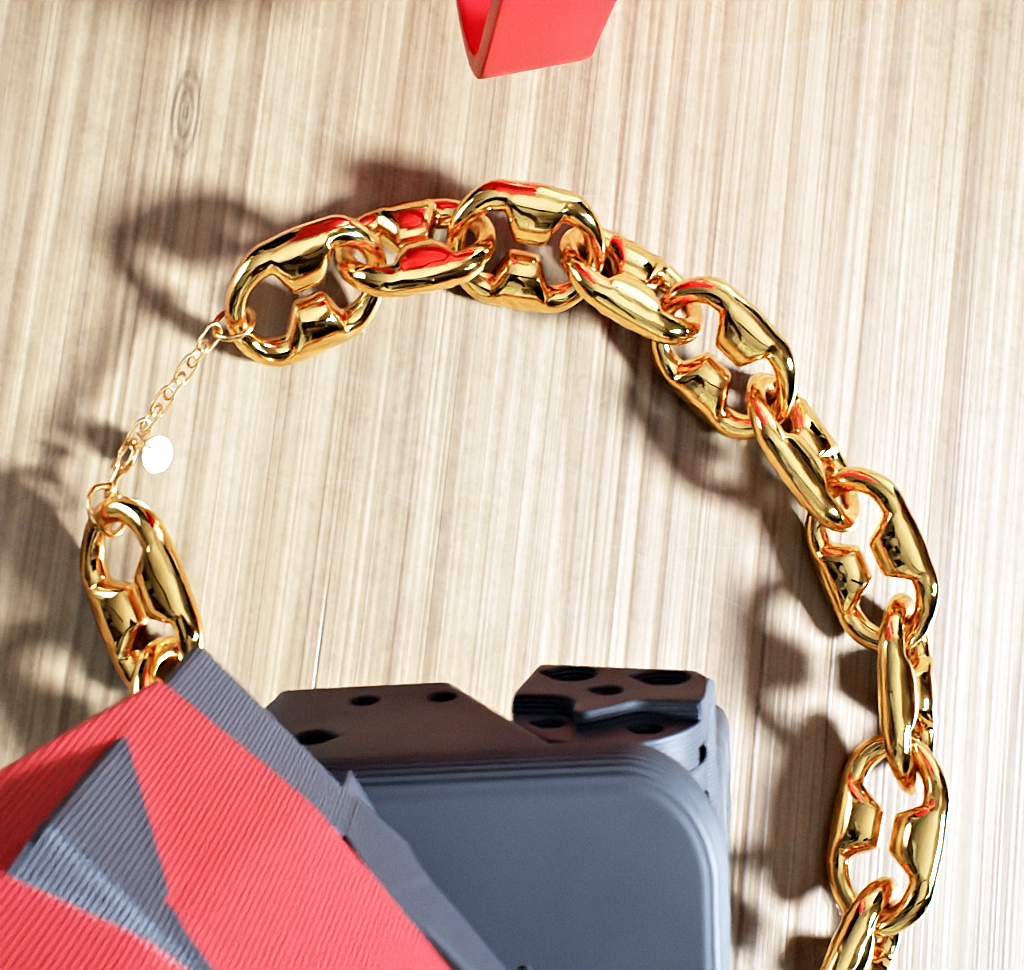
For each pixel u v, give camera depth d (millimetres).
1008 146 303
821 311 291
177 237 266
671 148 288
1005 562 293
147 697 100
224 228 268
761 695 280
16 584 254
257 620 262
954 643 289
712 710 151
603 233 269
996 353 298
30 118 263
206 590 260
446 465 272
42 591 255
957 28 304
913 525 271
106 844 83
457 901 123
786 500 285
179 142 268
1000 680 291
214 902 86
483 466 273
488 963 112
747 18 294
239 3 273
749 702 279
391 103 277
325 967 89
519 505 274
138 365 262
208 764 97
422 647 267
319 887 94
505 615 271
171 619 242
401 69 278
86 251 262
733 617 280
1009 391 298
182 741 98
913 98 300
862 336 292
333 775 123
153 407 254
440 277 258
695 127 289
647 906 123
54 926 78
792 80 295
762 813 277
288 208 271
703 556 280
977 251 299
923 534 290
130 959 79
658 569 278
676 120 289
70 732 92
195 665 113
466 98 280
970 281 298
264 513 264
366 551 267
